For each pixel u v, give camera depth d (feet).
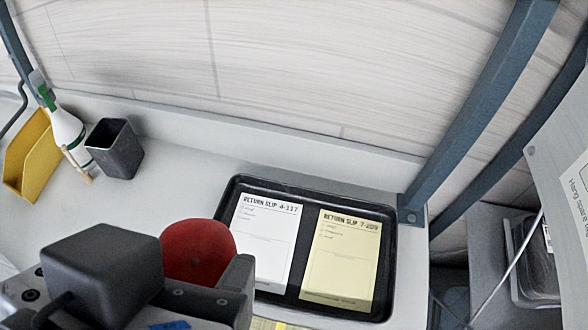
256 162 1.552
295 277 1.149
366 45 0.937
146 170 1.429
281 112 1.300
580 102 0.587
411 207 1.413
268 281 1.115
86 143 1.138
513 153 1.022
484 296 1.068
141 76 1.257
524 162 1.183
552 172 0.716
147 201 1.303
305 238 1.279
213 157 1.548
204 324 0.218
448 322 1.621
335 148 1.322
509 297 1.055
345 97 1.154
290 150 1.403
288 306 1.057
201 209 1.324
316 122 1.308
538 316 0.962
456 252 2.226
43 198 1.159
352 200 1.356
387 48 0.927
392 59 0.958
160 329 0.190
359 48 0.954
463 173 1.368
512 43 0.611
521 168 1.223
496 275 1.142
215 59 1.110
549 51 0.703
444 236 2.000
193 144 1.541
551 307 0.909
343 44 0.955
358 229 1.328
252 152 1.483
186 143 1.548
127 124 1.255
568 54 0.671
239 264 0.412
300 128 1.363
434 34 0.832
